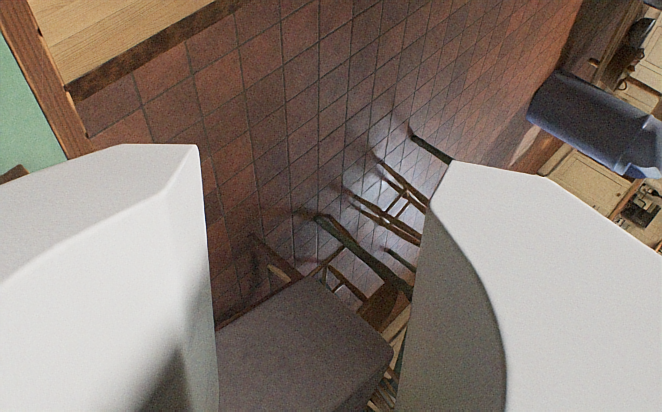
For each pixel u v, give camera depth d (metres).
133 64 1.348
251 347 1.822
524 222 0.064
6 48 0.343
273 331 1.894
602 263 0.056
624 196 6.137
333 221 2.732
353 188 2.778
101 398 0.064
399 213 2.976
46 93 0.381
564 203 0.073
